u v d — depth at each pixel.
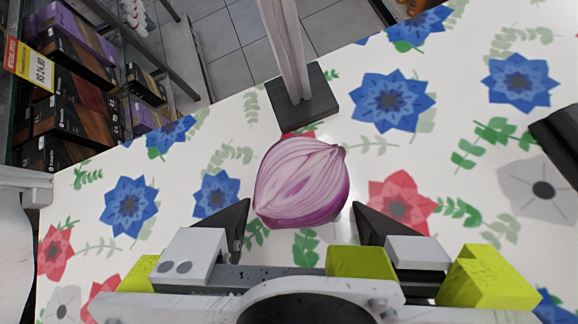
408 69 0.214
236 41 1.455
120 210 0.241
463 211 0.173
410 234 0.120
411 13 1.043
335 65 0.232
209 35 1.522
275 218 0.151
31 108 0.489
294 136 0.160
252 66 1.372
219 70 1.420
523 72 0.191
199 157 0.237
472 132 0.187
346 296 0.072
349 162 0.202
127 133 1.244
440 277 0.097
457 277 0.088
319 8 1.382
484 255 0.090
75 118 0.506
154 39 1.436
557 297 0.149
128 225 0.234
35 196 0.250
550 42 0.193
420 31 0.222
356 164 0.200
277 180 0.163
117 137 0.601
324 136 0.214
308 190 0.154
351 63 0.229
